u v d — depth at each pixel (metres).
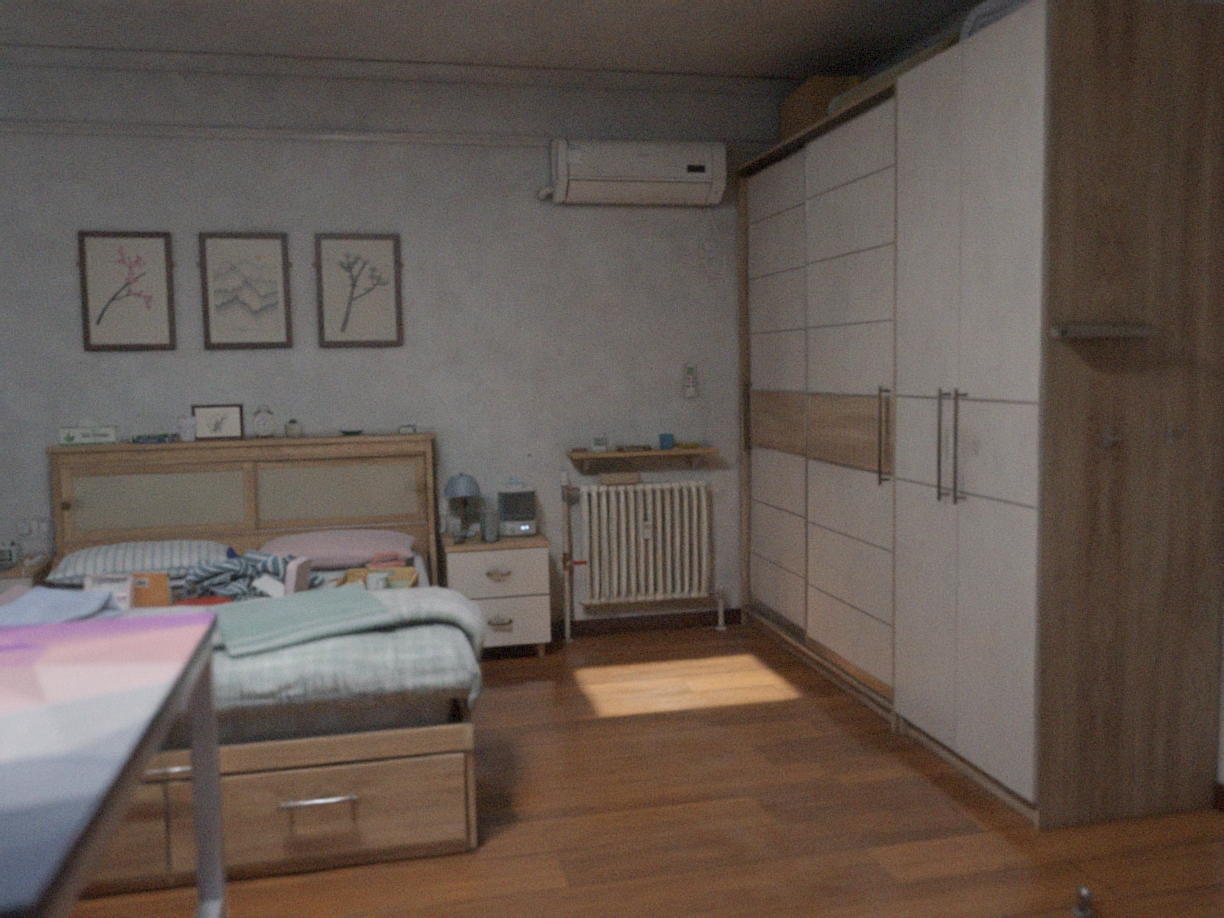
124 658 1.834
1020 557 2.887
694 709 3.954
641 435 5.051
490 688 4.260
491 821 3.016
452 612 2.981
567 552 4.917
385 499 4.629
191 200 4.517
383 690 2.684
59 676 1.732
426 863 2.768
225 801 2.653
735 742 3.603
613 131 4.899
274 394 4.659
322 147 4.618
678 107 4.959
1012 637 2.939
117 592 3.232
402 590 3.127
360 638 2.804
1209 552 2.938
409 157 4.704
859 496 3.893
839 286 3.994
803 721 3.800
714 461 5.144
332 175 4.637
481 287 4.823
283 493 4.531
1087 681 2.883
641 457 5.060
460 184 4.764
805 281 4.301
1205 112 2.819
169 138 4.477
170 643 1.929
